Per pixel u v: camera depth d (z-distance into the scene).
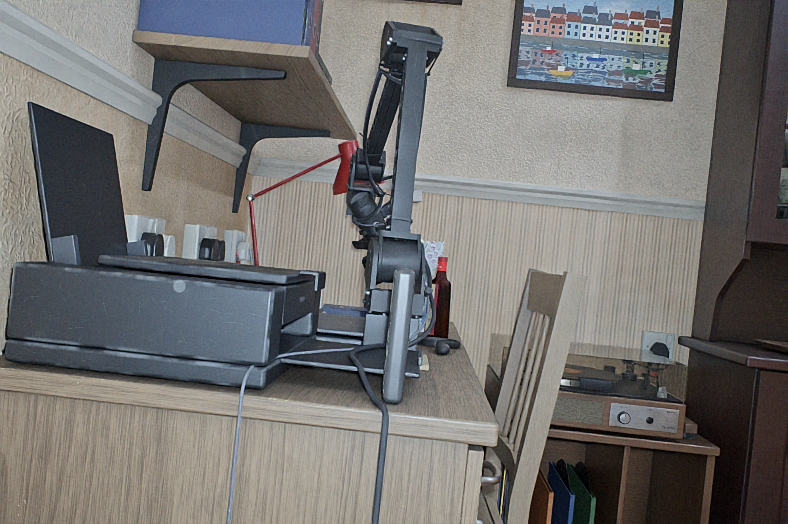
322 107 1.719
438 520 0.846
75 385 0.854
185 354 0.864
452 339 1.563
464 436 0.835
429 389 1.009
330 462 0.852
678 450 1.770
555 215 2.221
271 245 2.259
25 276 0.872
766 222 1.858
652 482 2.150
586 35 2.208
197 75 1.404
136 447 0.861
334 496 0.852
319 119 1.883
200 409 0.848
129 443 0.862
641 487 2.175
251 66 1.390
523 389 1.544
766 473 1.723
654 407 1.777
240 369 0.861
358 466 0.850
